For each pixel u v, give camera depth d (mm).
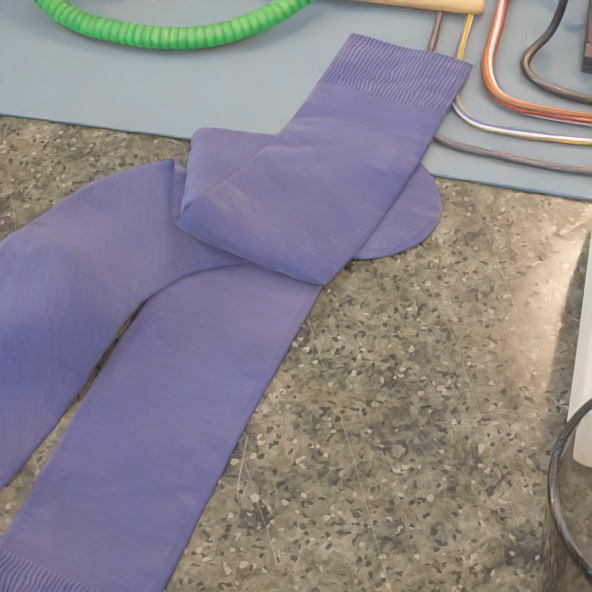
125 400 560
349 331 580
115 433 550
